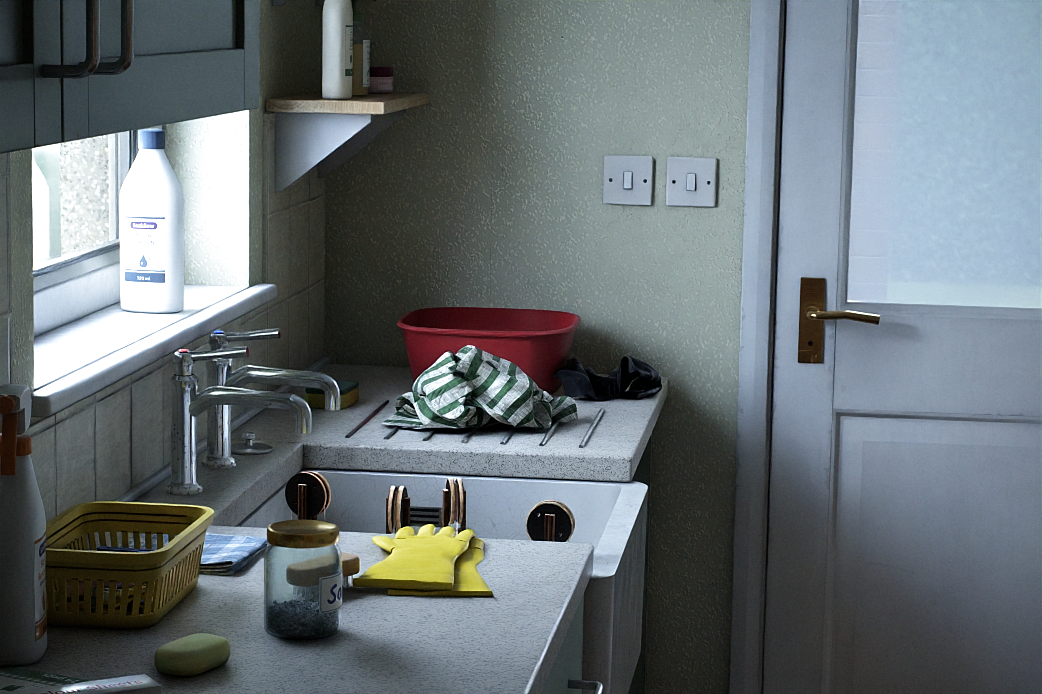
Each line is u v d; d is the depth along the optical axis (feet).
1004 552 13.535
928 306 13.418
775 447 13.605
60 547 8.299
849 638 13.730
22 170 8.559
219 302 11.365
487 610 8.277
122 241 10.905
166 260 10.862
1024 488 13.469
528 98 13.494
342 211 13.726
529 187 13.566
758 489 13.607
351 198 13.708
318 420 11.928
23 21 5.481
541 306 13.656
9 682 6.954
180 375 10.064
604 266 13.575
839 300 13.446
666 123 13.414
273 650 7.719
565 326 13.329
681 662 13.851
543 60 13.452
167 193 10.822
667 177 13.430
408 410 11.840
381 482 11.257
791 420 13.571
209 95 7.061
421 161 13.624
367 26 13.553
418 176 13.639
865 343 13.455
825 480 13.595
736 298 13.505
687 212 13.470
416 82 13.563
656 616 13.830
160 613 8.014
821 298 13.433
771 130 13.307
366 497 11.275
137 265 10.875
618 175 13.461
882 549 13.623
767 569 13.713
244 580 8.636
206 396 10.059
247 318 11.907
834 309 13.449
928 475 13.528
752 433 13.557
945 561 13.586
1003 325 13.341
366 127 13.348
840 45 13.234
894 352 13.441
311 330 13.416
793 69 13.286
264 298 11.862
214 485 10.299
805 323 13.465
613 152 13.476
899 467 13.543
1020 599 13.562
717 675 13.834
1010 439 13.448
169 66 6.621
